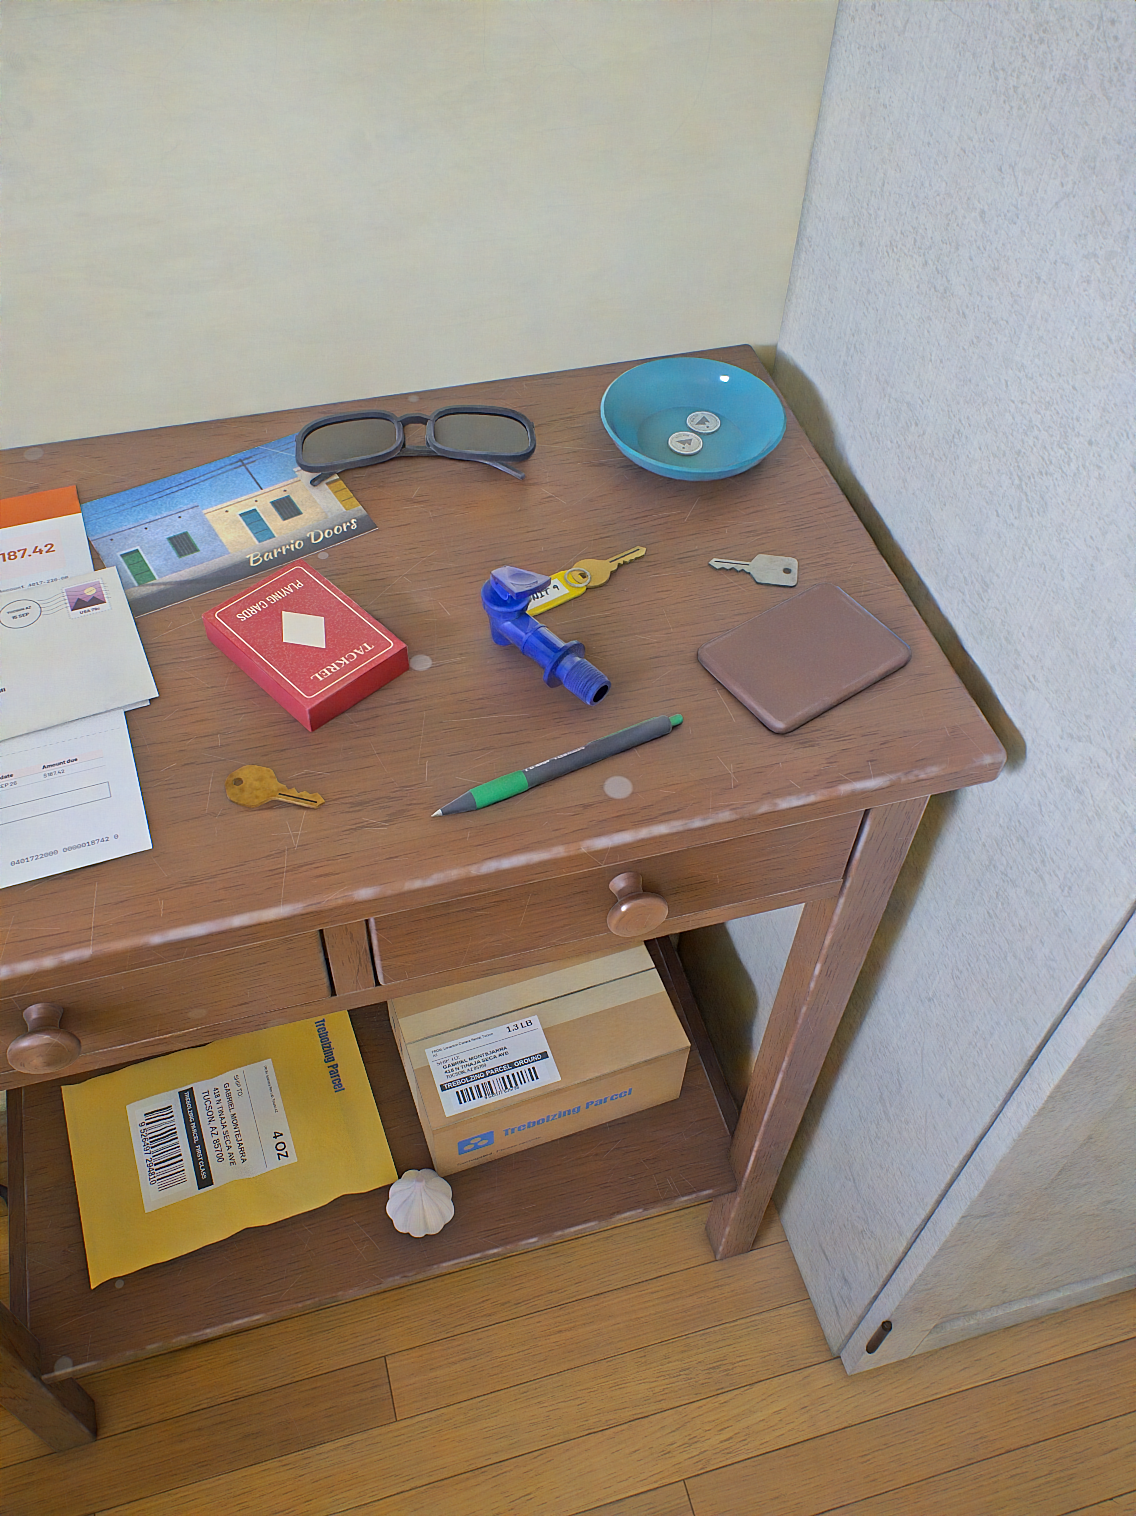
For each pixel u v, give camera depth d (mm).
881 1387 1243
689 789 668
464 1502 1174
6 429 816
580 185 798
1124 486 592
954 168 674
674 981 1319
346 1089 1210
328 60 706
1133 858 640
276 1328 1260
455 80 731
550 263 832
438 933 712
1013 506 680
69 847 632
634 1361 1251
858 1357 1197
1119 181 558
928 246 711
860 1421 1224
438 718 693
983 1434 1221
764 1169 1143
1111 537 608
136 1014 690
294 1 680
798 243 863
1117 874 655
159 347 803
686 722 696
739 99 785
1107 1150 925
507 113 753
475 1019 1150
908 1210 1003
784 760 682
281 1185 1146
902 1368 1254
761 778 674
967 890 810
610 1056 1131
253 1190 1143
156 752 673
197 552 766
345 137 738
